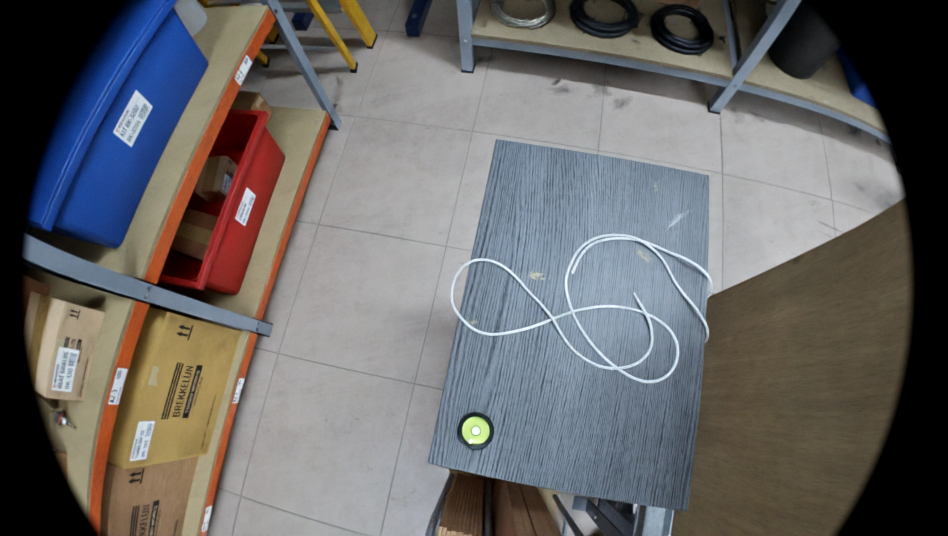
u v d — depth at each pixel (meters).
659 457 0.446
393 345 1.300
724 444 0.523
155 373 0.882
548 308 0.501
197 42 0.953
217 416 1.146
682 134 1.462
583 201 0.538
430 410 1.240
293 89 1.611
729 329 0.574
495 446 0.460
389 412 1.244
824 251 0.396
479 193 1.433
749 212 1.364
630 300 0.498
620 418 0.461
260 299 1.245
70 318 0.669
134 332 0.779
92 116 0.629
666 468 0.442
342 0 1.312
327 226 1.430
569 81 1.549
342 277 1.372
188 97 0.885
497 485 0.989
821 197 1.370
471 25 1.375
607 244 0.519
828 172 1.395
